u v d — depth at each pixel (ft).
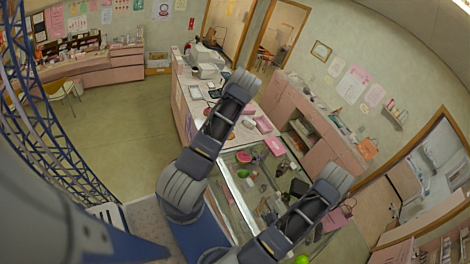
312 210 1.088
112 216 1.255
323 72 6.963
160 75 9.842
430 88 2.691
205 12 8.304
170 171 1.241
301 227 1.030
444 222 1.819
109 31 6.255
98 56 5.665
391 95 4.286
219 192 4.094
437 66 2.182
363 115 5.592
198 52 4.922
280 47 15.785
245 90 1.528
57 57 4.555
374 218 6.668
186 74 5.094
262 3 9.149
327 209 1.038
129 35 7.053
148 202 1.680
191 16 8.174
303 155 8.070
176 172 1.254
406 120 3.857
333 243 5.294
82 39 5.456
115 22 6.082
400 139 4.172
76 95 6.339
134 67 7.958
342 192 1.079
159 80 9.434
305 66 7.816
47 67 4.061
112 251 0.217
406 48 3.162
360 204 7.182
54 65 4.287
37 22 2.551
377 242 5.481
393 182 9.135
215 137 1.398
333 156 5.975
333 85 6.651
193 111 3.983
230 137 3.706
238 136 3.848
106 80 7.459
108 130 5.966
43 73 3.969
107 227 0.269
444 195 3.468
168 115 7.680
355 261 4.691
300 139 8.900
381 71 4.438
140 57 7.711
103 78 7.249
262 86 12.592
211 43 14.654
